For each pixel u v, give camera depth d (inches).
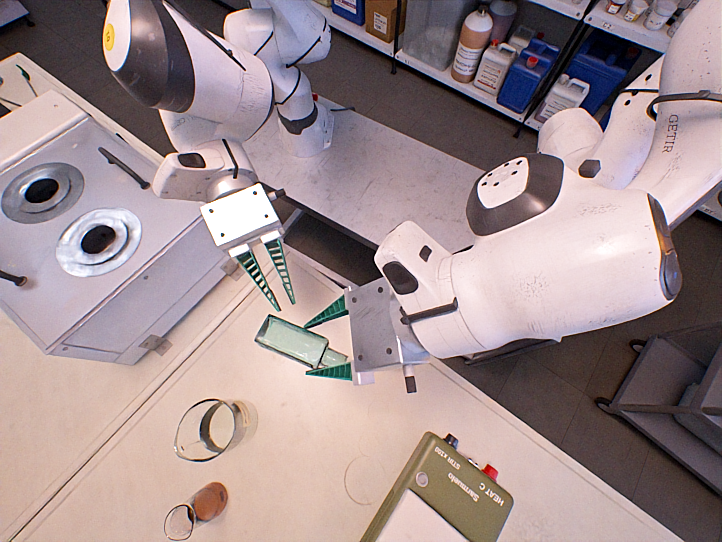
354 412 24.97
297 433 24.35
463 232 37.29
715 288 67.59
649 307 7.32
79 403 24.98
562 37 75.64
